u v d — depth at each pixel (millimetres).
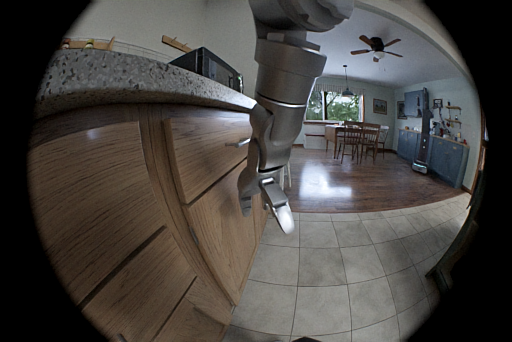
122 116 100
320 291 471
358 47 1483
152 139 150
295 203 1364
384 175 1750
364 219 946
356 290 397
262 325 327
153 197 135
